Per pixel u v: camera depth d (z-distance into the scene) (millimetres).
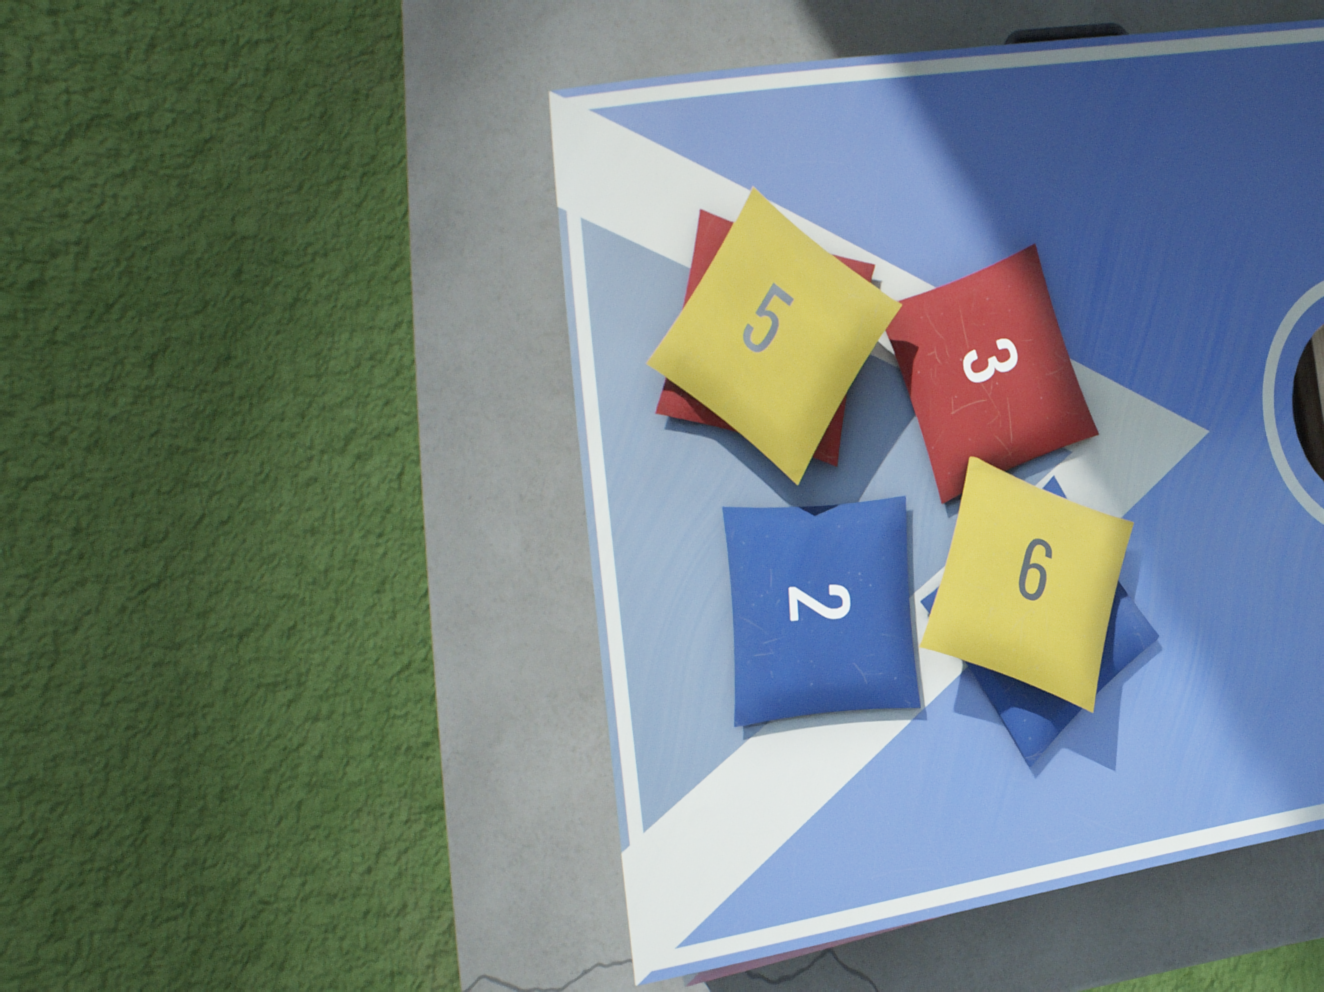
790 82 1048
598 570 979
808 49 1209
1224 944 1199
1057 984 1165
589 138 1011
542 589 1113
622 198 1012
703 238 1002
